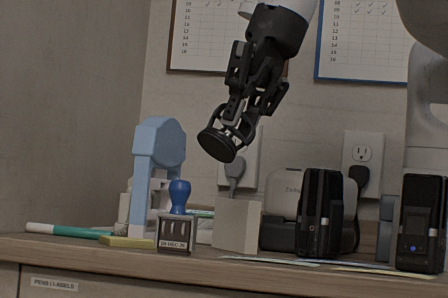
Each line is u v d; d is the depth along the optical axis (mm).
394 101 1831
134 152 1506
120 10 1815
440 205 1350
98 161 1772
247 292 1294
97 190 1777
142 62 1942
